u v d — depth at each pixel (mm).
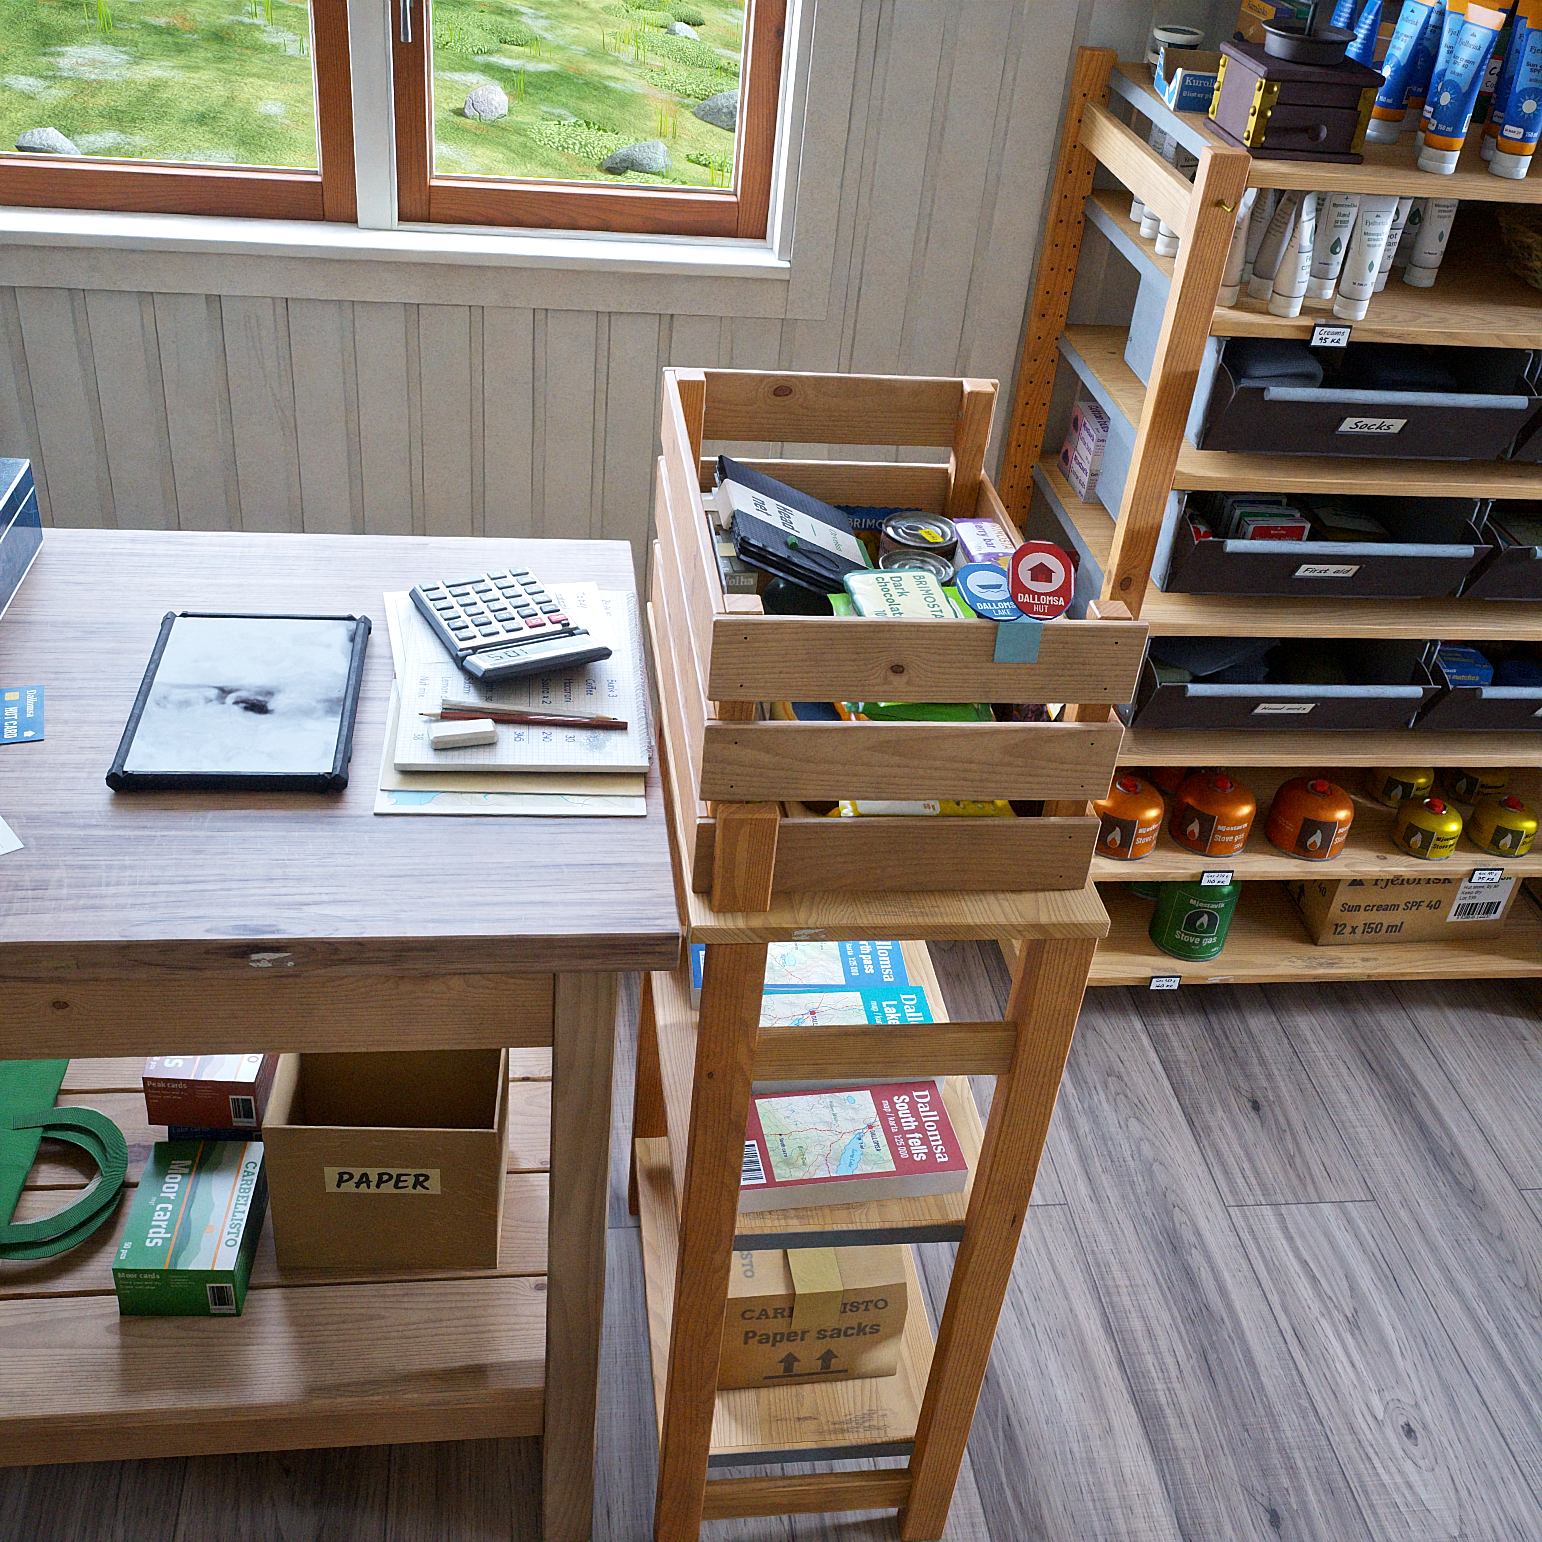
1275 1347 2017
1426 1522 1842
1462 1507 1862
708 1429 1611
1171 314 1833
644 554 2495
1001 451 2479
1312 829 2304
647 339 2307
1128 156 1993
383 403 2312
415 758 1367
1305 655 2239
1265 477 1957
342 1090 1790
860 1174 1524
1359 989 2581
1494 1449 1927
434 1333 1646
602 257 2215
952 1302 1570
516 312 2263
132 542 1653
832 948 1780
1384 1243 2166
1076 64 2139
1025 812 1371
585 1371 1577
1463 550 1964
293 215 2223
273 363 2261
